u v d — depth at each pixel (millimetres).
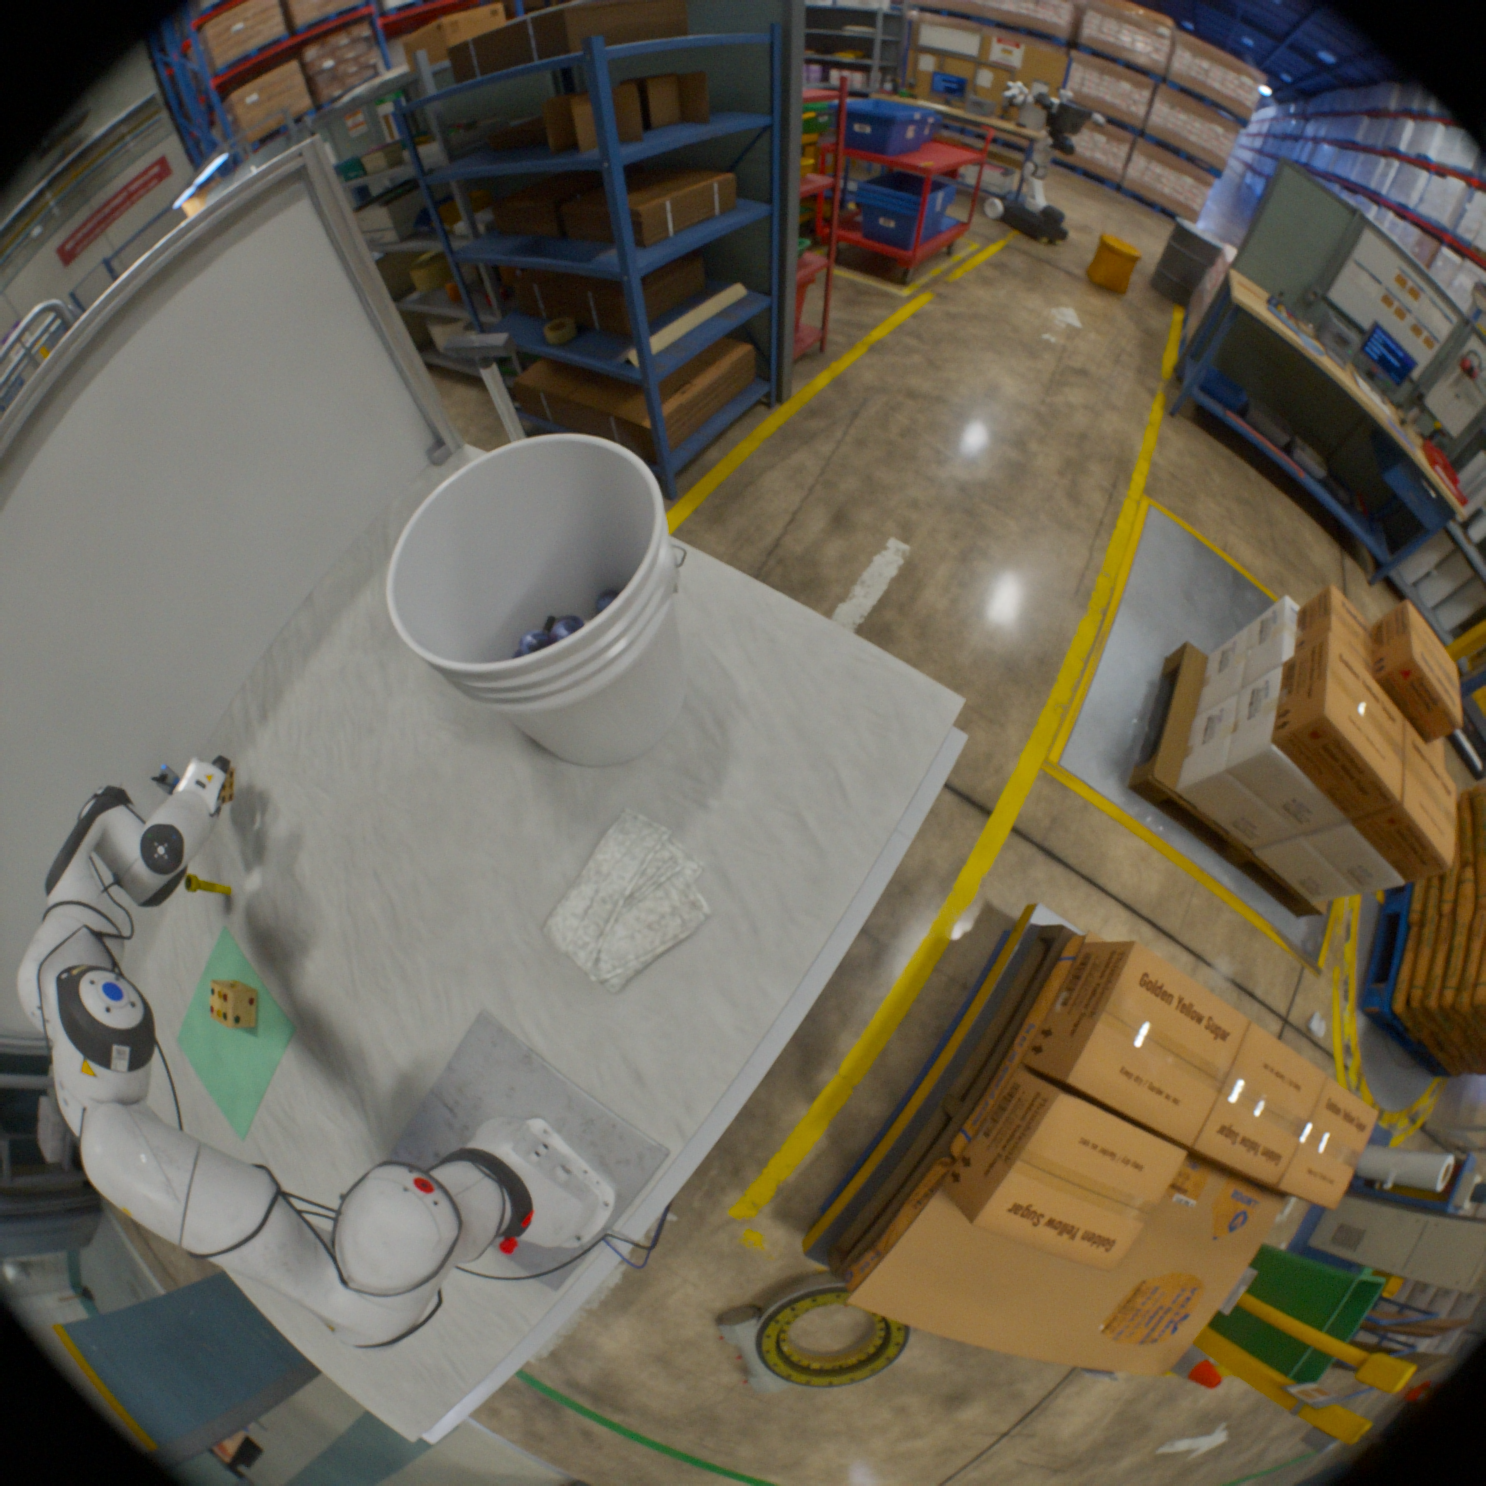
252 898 730
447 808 787
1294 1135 684
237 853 756
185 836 474
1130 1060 798
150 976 660
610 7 514
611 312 1499
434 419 941
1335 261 1080
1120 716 1707
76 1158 851
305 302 554
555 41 563
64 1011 172
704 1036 685
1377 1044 1205
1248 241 1420
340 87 2267
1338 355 1392
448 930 727
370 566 948
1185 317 2737
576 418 1892
